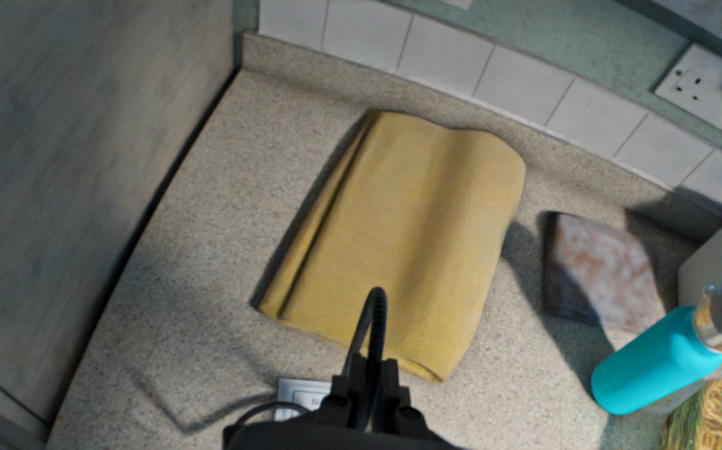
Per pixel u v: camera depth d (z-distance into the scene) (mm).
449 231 641
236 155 655
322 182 672
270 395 589
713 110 593
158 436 549
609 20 537
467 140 702
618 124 663
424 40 617
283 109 690
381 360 271
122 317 570
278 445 187
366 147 673
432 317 602
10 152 337
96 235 527
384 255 644
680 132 643
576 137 703
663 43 542
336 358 617
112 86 438
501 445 636
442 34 603
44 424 542
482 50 613
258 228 636
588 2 523
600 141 697
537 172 760
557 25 561
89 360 549
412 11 580
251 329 602
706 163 675
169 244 604
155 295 585
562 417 665
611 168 722
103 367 551
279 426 198
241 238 627
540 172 761
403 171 678
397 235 655
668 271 771
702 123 626
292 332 613
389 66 665
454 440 624
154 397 558
